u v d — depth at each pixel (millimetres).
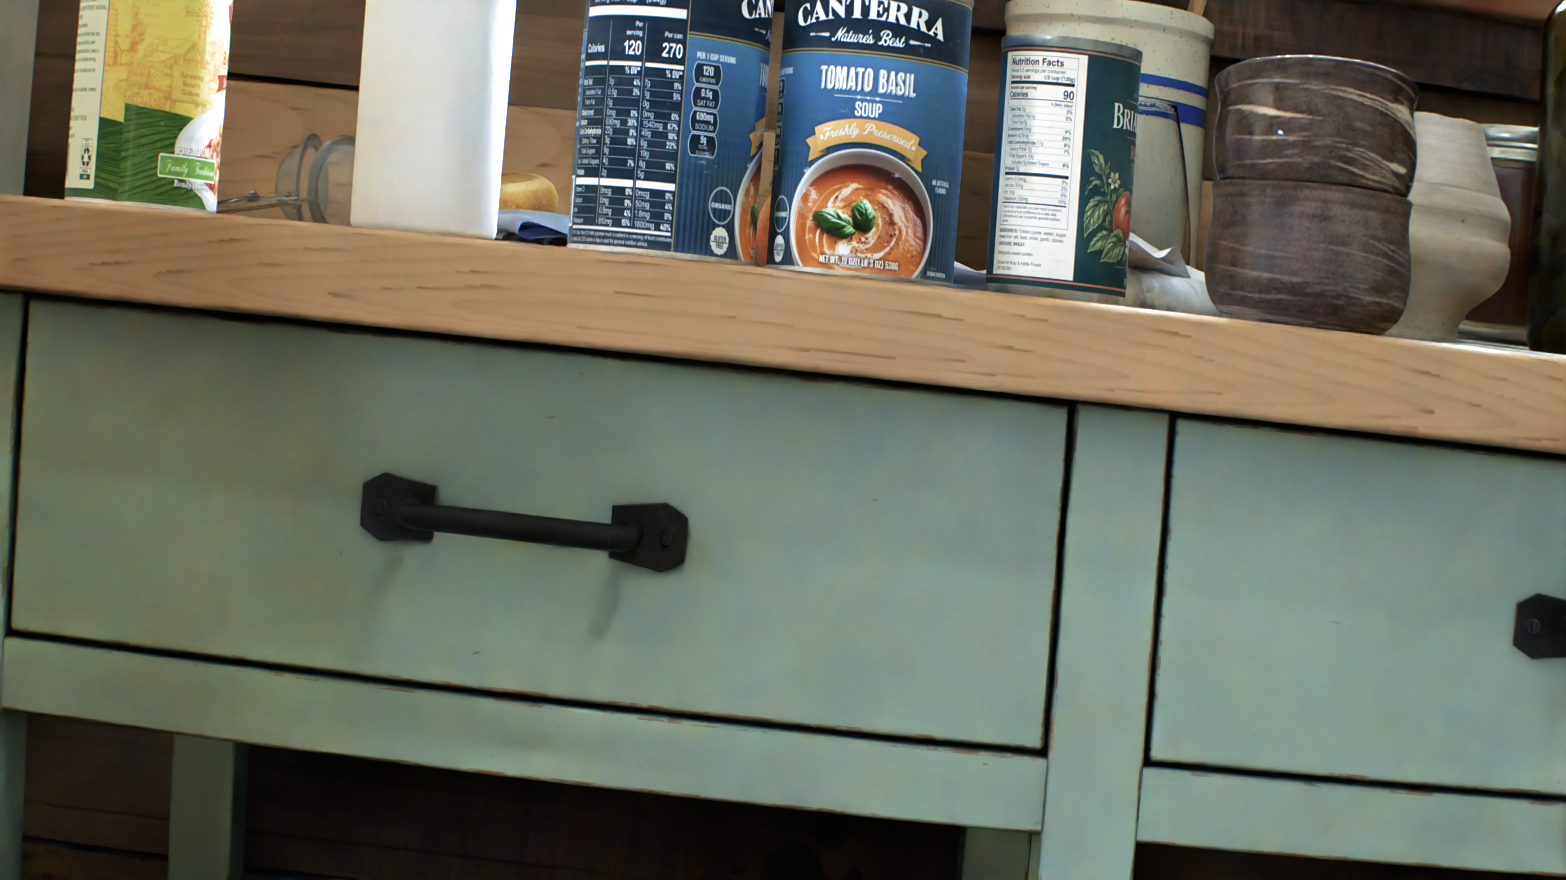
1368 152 1117
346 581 1125
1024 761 1121
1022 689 1120
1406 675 1117
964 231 1664
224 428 1124
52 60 1712
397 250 1089
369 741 1127
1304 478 1115
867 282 1087
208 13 1157
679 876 1719
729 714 1123
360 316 1090
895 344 1086
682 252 1113
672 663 1123
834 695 1122
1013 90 1151
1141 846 1735
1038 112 1140
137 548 1126
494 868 1720
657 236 1111
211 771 1636
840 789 1123
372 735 1126
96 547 1127
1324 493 1115
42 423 1126
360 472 1123
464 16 1142
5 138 1660
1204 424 1116
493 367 1121
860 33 1113
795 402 1119
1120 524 1115
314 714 1127
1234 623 1118
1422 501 1114
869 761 1122
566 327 1088
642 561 1120
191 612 1127
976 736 1121
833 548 1120
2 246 1092
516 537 1087
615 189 1115
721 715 1124
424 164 1140
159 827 1726
